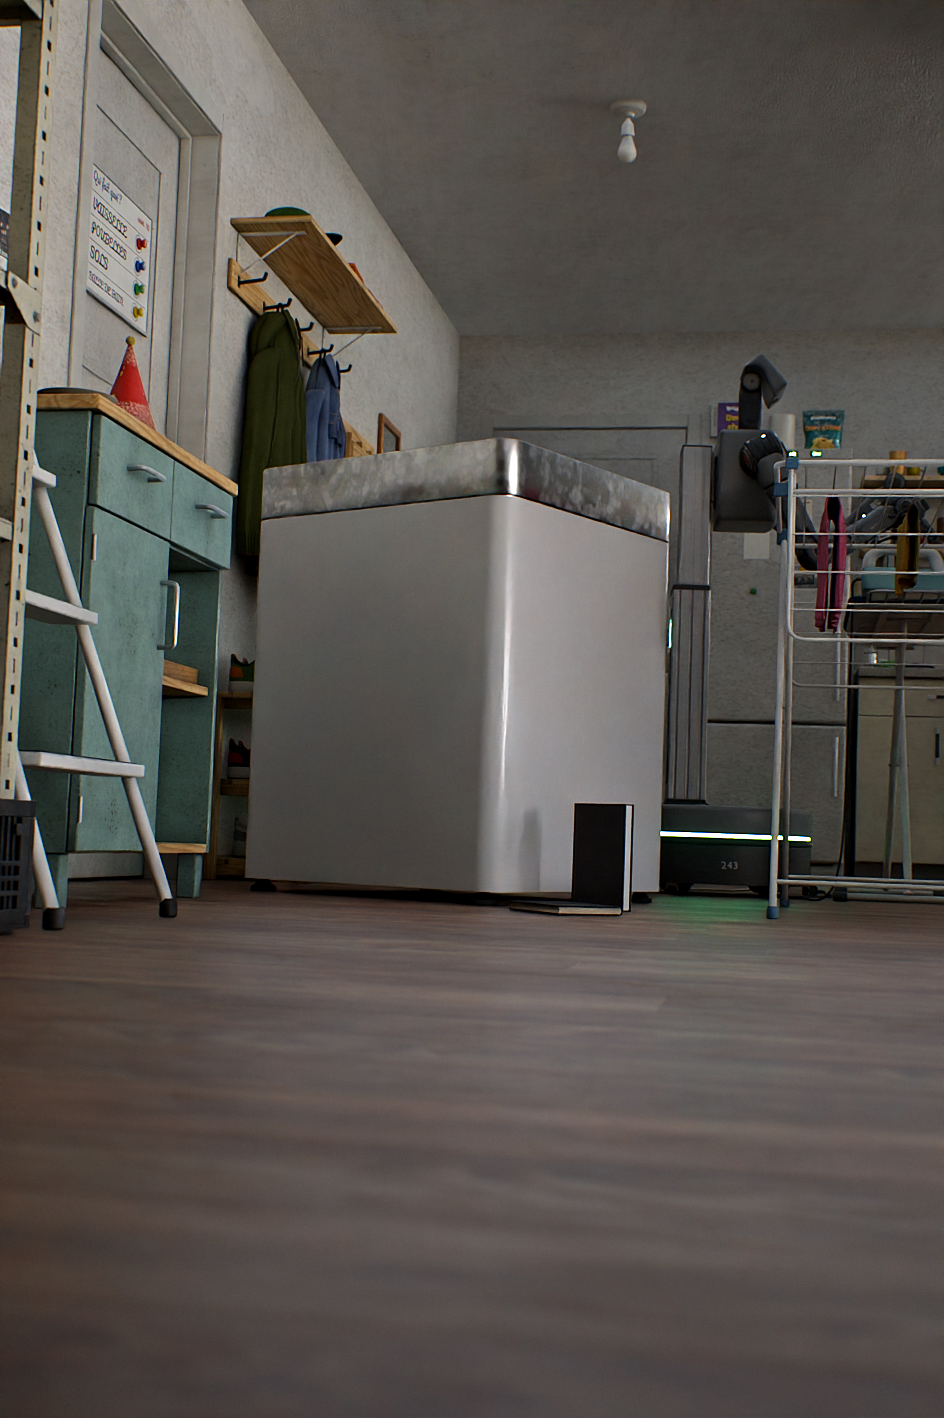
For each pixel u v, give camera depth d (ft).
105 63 14.113
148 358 15.180
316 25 16.794
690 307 25.174
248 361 16.790
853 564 25.657
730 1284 1.884
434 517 12.577
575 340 26.682
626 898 11.825
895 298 24.424
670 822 16.536
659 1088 3.374
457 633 12.364
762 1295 1.843
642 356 26.475
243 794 15.793
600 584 13.155
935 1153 2.756
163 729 11.809
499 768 12.134
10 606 7.491
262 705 13.442
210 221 15.747
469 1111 3.006
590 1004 5.061
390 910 10.803
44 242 7.744
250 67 16.651
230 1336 1.623
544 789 12.513
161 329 15.471
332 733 12.990
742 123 18.706
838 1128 2.968
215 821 15.719
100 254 14.003
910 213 21.158
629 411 26.442
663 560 13.908
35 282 7.663
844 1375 1.572
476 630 12.265
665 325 26.092
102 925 8.096
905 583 13.308
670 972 6.438
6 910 7.071
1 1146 2.525
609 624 13.247
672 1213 2.235
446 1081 3.364
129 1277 1.821
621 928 9.605
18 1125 2.704
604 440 26.485
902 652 16.452
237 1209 2.165
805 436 24.941
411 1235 2.060
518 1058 3.754
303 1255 1.943
